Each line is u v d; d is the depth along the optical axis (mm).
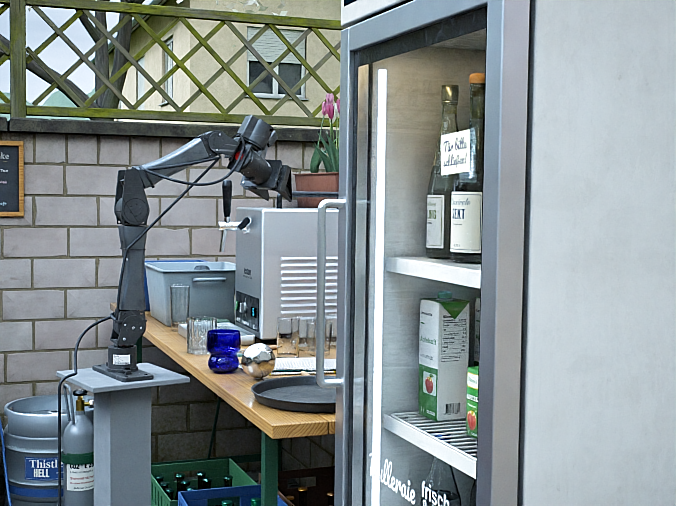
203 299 3278
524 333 1346
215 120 4264
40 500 3600
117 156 4023
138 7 4121
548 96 1327
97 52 8109
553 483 1367
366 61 1759
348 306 1840
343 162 1838
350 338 1842
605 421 1392
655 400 1422
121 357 2236
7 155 3867
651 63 1384
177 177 4118
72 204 3971
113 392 2207
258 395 2067
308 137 4272
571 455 1375
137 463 2251
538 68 1319
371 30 1708
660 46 1388
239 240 3111
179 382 2229
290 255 2915
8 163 3870
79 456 3406
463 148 1424
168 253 4123
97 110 4083
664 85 1394
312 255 2940
